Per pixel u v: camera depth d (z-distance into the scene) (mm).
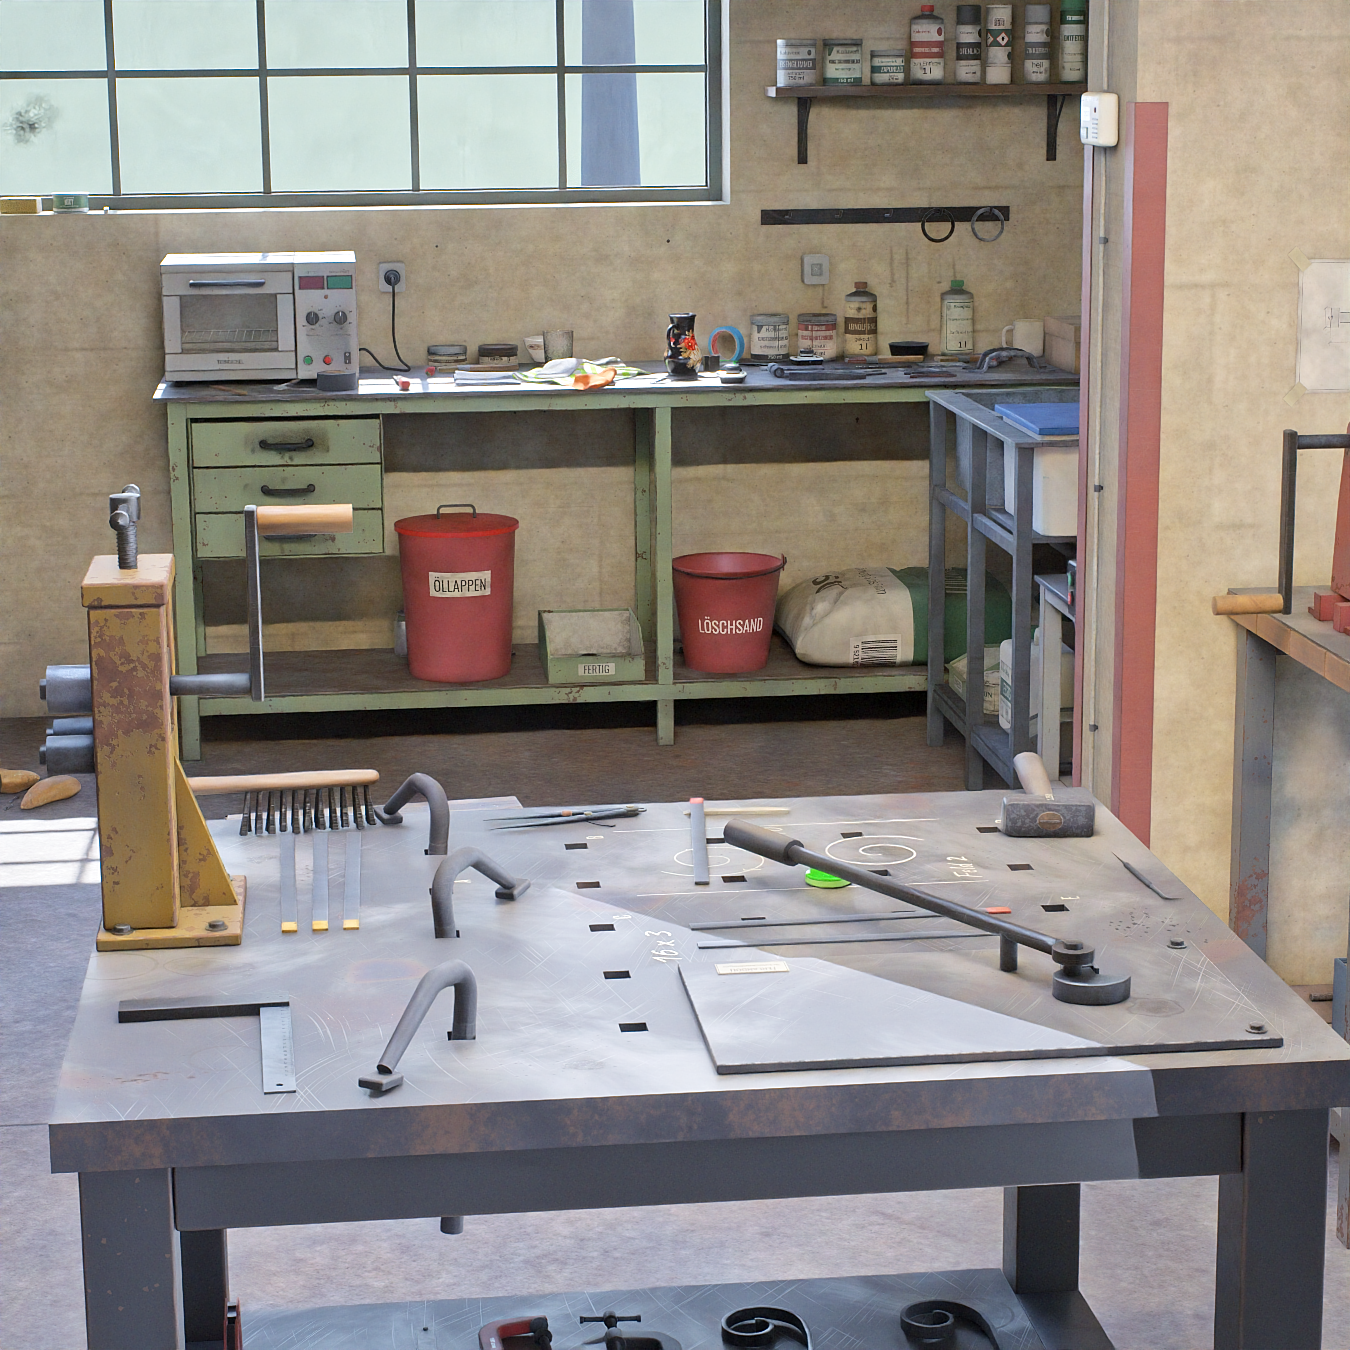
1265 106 4575
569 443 7780
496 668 7383
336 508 3043
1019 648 6374
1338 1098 2666
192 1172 2578
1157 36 4532
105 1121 2533
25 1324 4074
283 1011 2795
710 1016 2760
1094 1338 3522
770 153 7687
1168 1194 4496
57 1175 4610
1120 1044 2675
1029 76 7604
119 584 2956
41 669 7737
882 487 7905
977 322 7843
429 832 3355
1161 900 3153
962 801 3568
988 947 2995
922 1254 4282
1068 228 7821
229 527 7139
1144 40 4531
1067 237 7825
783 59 7512
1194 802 4795
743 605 7383
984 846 3369
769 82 7649
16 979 5579
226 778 3425
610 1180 2626
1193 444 4672
